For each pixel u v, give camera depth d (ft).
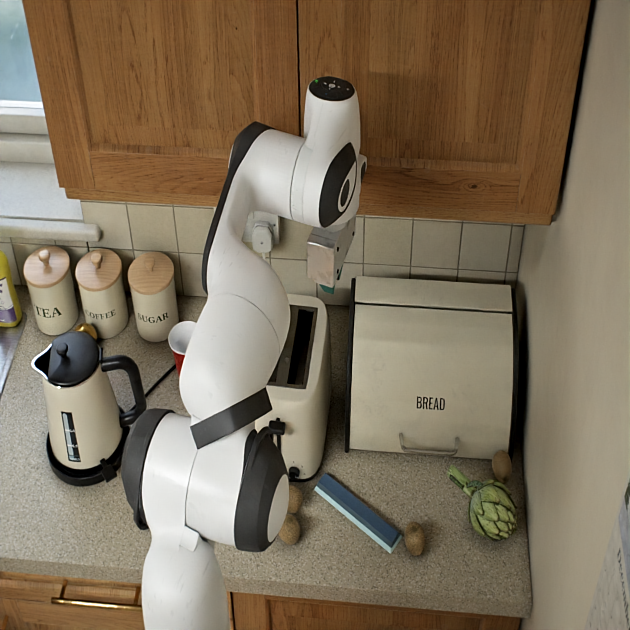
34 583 6.679
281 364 6.322
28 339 7.387
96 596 6.657
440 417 6.490
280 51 5.075
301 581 6.106
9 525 6.403
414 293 6.710
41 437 6.829
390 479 6.548
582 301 4.864
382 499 6.454
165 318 7.226
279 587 6.145
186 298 7.606
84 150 5.572
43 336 7.402
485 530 6.122
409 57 5.024
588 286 4.737
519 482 6.508
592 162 4.750
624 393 3.974
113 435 6.555
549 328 5.774
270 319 3.889
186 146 5.518
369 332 6.563
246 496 3.693
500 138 5.257
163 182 5.650
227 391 3.703
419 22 4.904
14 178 7.613
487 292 6.699
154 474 3.798
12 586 6.695
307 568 6.160
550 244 5.846
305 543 6.268
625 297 4.016
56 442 6.470
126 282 7.595
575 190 5.145
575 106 5.229
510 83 5.062
